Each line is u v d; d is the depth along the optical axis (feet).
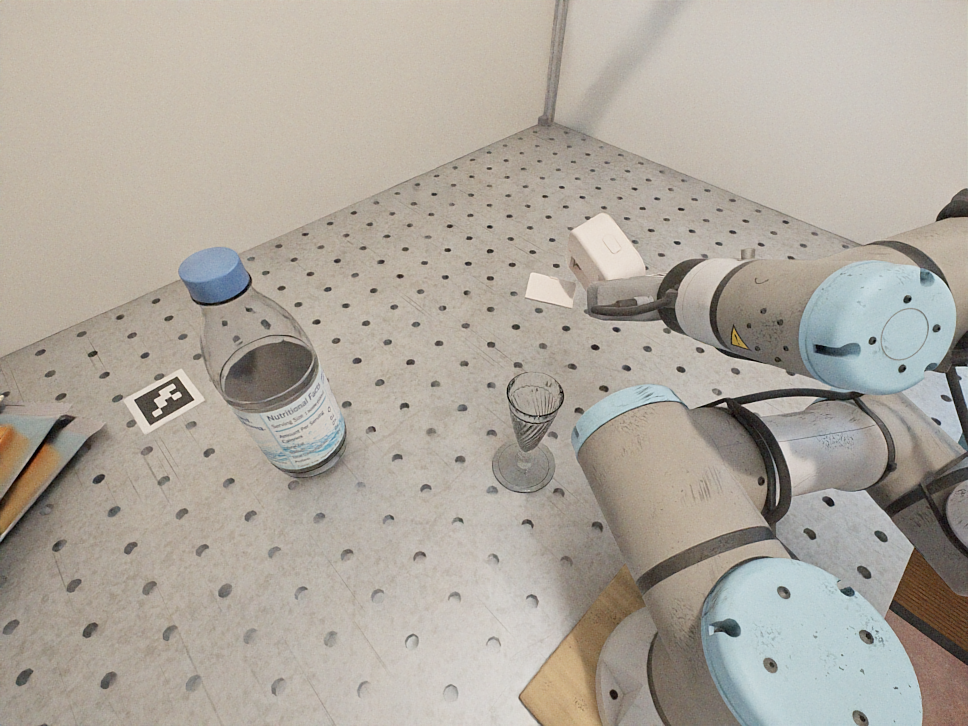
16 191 1.793
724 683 0.725
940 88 2.111
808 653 0.716
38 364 2.029
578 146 3.429
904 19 2.081
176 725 1.221
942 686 3.772
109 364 2.031
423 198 2.943
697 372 2.019
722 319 0.949
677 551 0.880
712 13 2.582
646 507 0.946
